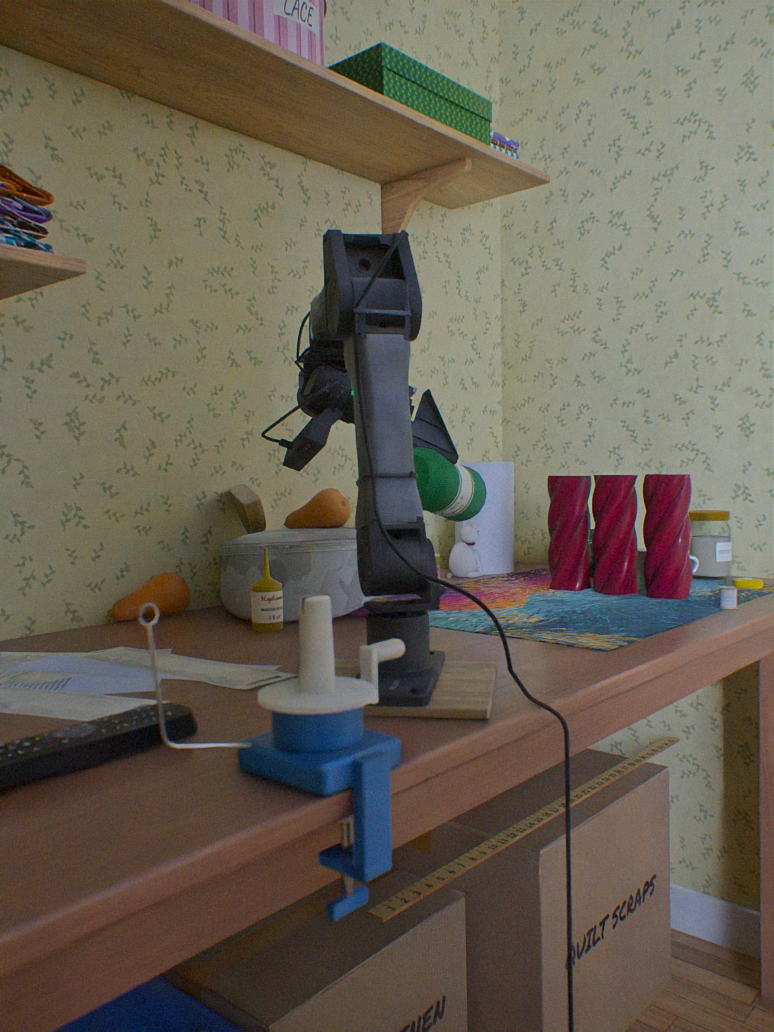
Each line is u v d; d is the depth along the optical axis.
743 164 1.658
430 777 0.651
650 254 1.788
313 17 1.239
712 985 1.625
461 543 1.704
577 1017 1.364
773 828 1.537
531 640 1.071
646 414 1.810
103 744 0.640
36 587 1.195
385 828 0.593
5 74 1.152
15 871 0.472
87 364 1.245
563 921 1.326
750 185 1.652
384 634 0.809
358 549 0.867
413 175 1.650
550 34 1.915
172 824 0.529
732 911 1.734
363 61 1.390
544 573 1.740
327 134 1.451
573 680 0.866
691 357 1.742
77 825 0.531
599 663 0.939
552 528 1.509
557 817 1.390
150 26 1.100
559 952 1.319
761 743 1.542
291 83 1.262
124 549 1.296
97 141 1.251
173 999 1.086
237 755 0.655
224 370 1.429
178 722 0.690
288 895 0.641
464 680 0.832
